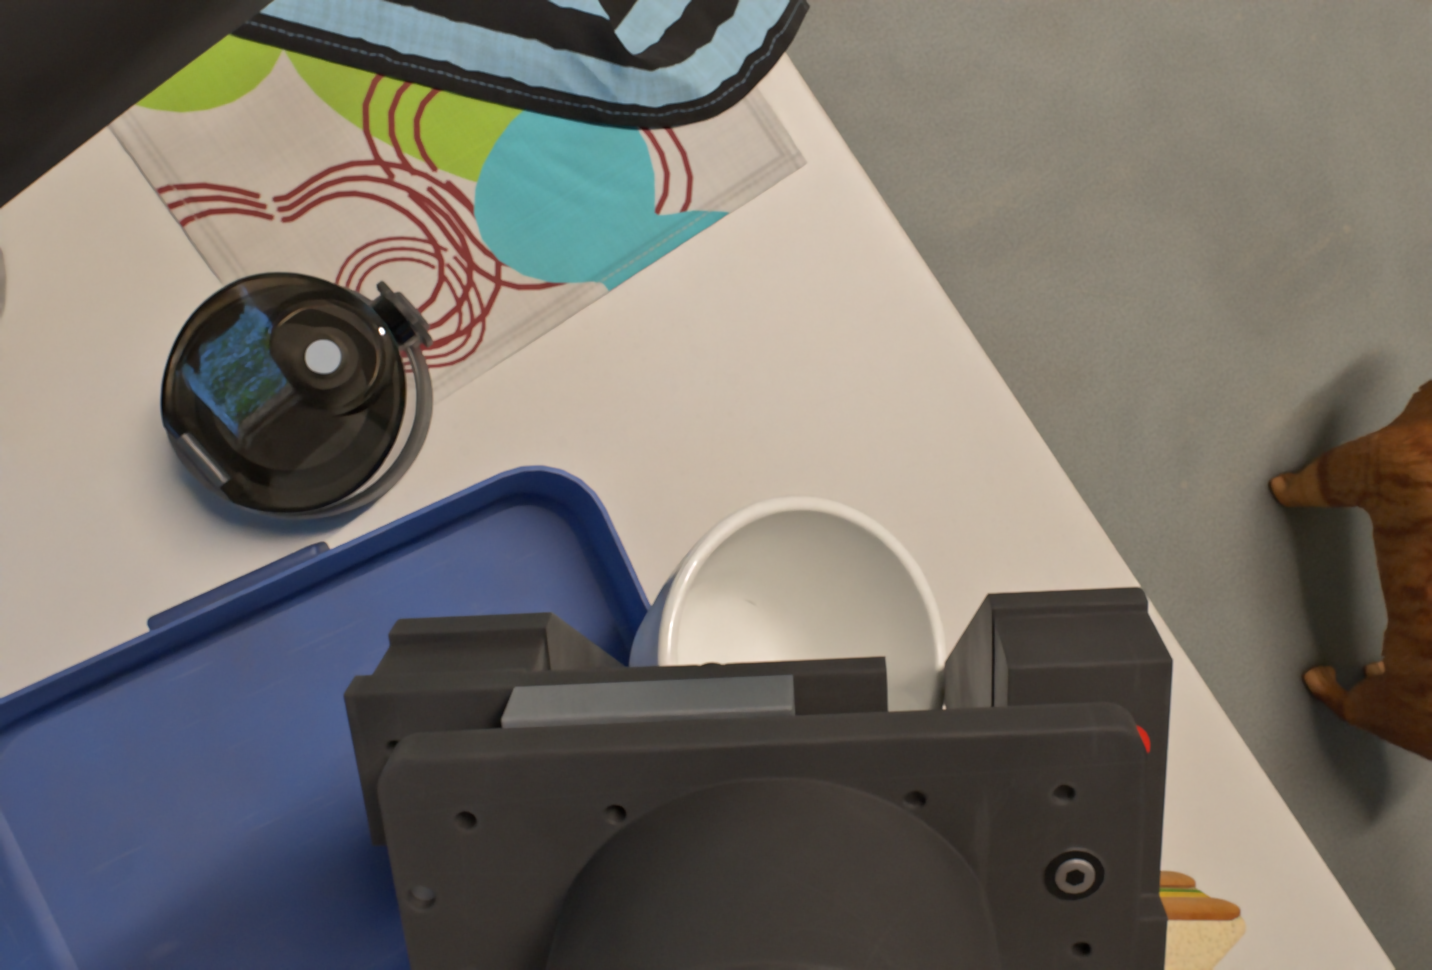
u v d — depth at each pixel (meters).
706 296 0.433
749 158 0.439
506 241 0.416
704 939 0.136
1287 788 1.280
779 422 0.436
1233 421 1.296
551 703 0.170
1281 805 0.472
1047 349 1.251
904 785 0.162
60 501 0.380
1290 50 1.346
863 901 0.143
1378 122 1.366
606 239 0.424
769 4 0.449
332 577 0.391
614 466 0.421
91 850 0.371
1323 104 1.351
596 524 0.391
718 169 0.436
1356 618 1.314
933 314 0.453
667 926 0.139
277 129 0.402
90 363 0.385
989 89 1.257
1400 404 1.346
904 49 1.238
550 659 0.195
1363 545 1.322
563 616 0.409
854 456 0.441
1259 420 1.303
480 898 0.167
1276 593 1.293
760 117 0.441
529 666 0.186
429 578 0.400
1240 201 1.317
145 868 0.375
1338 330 1.335
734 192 0.436
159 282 0.391
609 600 0.413
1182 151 1.305
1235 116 1.324
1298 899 0.470
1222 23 1.328
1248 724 1.274
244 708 0.384
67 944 0.368
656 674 0.176
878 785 0.162
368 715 0.175
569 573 0.411
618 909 0.147
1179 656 0.466
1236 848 0.466
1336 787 1.293
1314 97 1.349
